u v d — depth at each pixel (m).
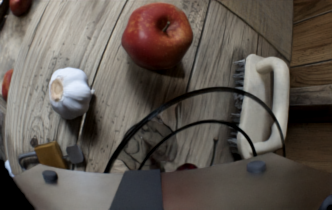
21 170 0.130
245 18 0.312
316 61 0.364
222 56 0.280
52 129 0.169
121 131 0.205
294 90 0.342
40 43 0.172
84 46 0.198
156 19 0.171
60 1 0.187
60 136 0.172
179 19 0.181
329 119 0.286
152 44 0.167
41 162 0.142
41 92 0.168
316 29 0.382
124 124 0.208
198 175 0.050
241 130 0.123
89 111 0.192
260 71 0.255
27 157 0.137
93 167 0.183
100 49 0.206
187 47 0.187
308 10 0.418
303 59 0.404
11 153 0.128
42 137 0.161
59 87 0.147
